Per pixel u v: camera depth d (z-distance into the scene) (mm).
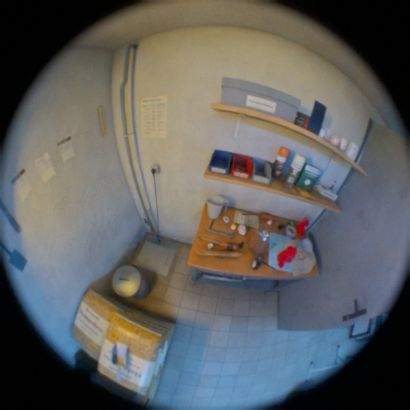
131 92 505
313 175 549
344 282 374
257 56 289
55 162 306
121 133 727
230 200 984
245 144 670
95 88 338
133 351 259
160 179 975
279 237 812
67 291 338
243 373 361
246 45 250
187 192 1015
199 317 927
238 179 585
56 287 252
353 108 229
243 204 985
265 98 320
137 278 882
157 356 295
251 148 677
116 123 668
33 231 180
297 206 876
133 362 192
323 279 594
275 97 303
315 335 519
